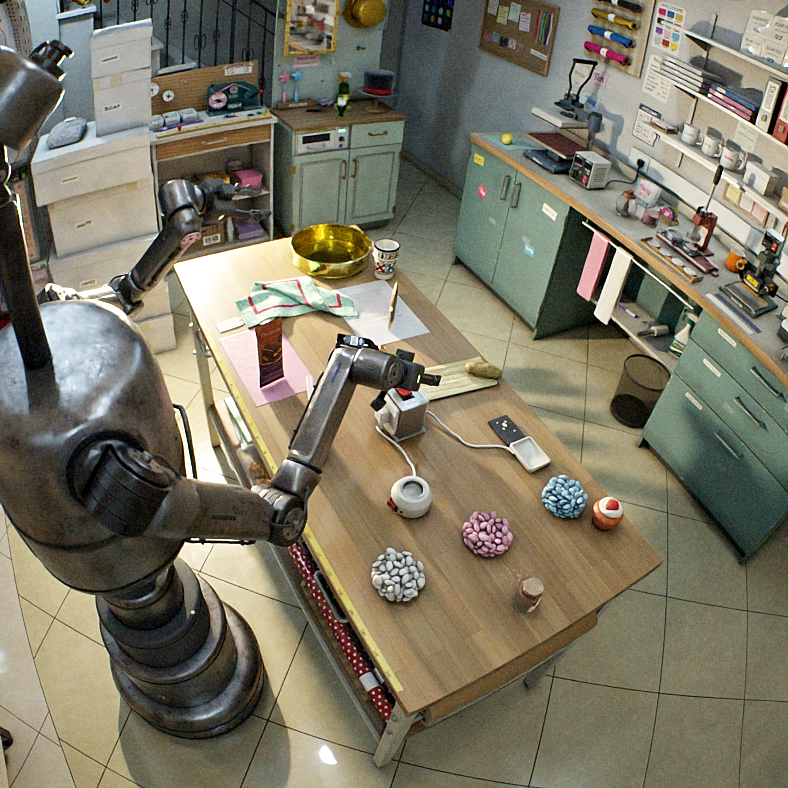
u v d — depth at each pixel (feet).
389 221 13.459
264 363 4.925
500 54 11.430
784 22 5.428
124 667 4.513
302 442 3.824
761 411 6.719
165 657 4.459
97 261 7.890
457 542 4.220
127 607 4.003
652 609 7.086
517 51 10.973
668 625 6.910
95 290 4.029
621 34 8.455
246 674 5.505
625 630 6.858
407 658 3.560
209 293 6.014
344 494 4.426
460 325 10.903
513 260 10.515
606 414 9.631
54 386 2.575
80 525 2.728
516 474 4.714
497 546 4.100
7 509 2.712
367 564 4.027
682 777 5.286
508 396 5.341
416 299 6.247
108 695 5.575
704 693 6.144
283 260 6.557
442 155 14.762
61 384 2.591
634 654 6.609
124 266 8.173
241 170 11.760
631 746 5.681
